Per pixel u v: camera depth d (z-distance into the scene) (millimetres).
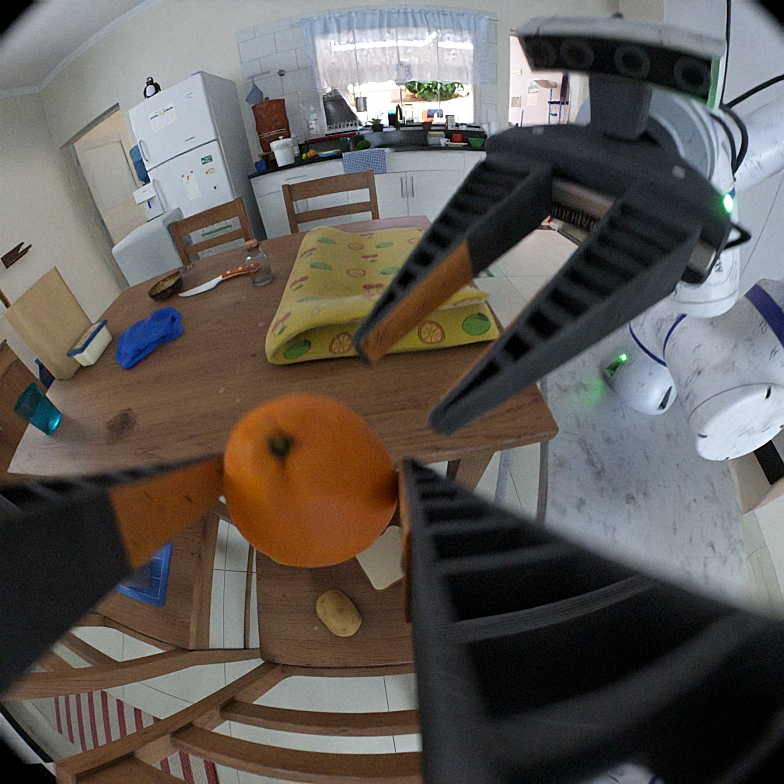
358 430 82
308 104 1583
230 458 74
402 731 179
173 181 1335
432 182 1839
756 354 160
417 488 58
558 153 91
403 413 337
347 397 358
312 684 581
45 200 1038
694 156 71
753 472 770
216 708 174
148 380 414
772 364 141
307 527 65
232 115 1352
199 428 339
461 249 95
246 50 1073
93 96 774
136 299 682
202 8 621
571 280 79
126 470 54
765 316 145
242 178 1681
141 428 343
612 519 334
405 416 334
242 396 371
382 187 1836
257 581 460
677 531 293
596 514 345
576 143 84
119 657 494
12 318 283
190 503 66
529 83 2299
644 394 427
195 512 67
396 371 381
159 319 522
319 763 114
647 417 438
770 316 138
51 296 371
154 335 470
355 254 600
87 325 502
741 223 685
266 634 390
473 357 388
